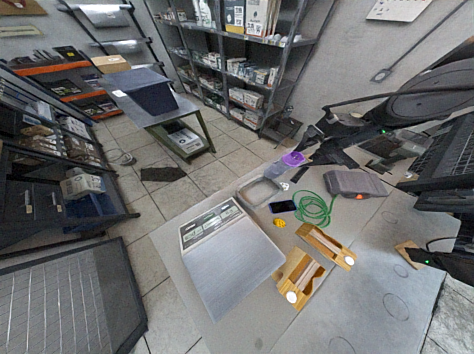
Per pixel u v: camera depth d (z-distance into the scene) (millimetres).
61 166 1452
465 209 339
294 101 1486
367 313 312
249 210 462
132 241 1139
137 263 1045
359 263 371
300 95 1382
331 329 297
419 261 354
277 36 876
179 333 829
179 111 943
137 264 1041
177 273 355
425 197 443
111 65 1055
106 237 1157
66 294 757
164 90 786
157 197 1390
